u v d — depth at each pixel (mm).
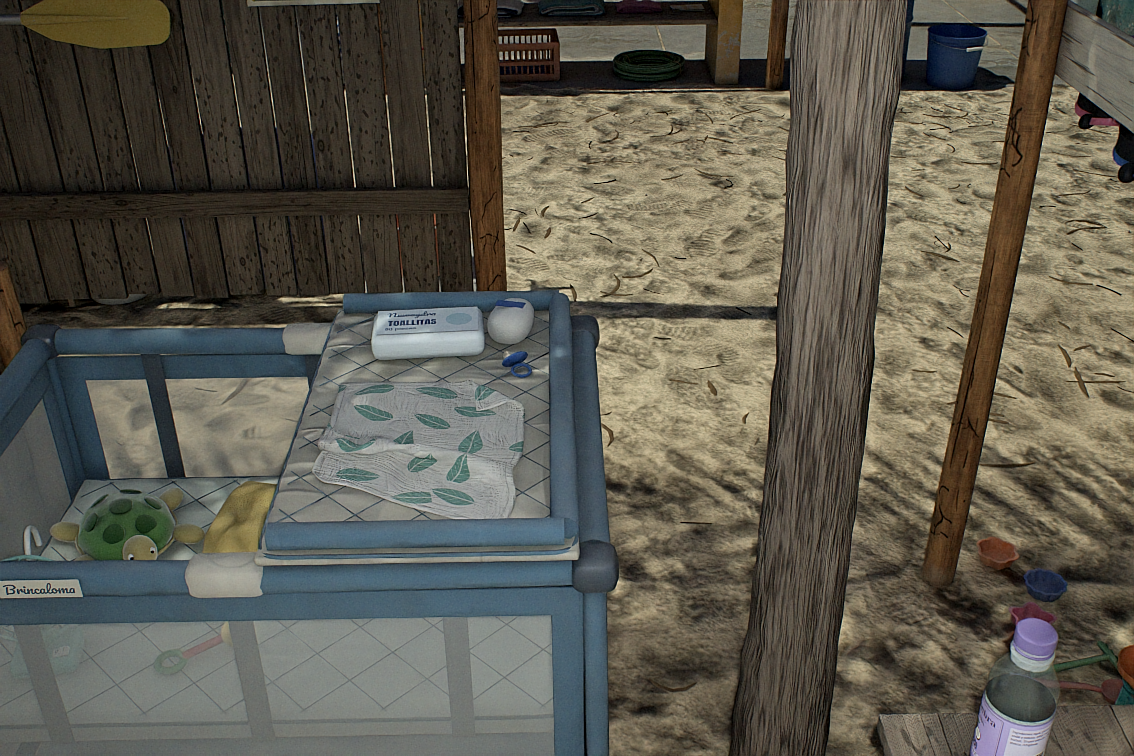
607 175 4934
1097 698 2364
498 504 1628
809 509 1556
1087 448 3144
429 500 1638
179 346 2144
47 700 1716
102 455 2286
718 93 5885
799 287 1411
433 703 1775
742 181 4853
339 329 2088
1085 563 2727
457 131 3594
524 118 5595
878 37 1257
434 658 1857
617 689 2397
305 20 3418
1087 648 2485
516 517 1605
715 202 4669
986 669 2434
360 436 1775
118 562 1582
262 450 3162
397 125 3581
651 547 2798
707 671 2441
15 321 2225
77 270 3808
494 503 1630
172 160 3626
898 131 5372
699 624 2564
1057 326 3741
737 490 2989
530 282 4050
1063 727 1331
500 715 1762
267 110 3551
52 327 2155
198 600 1606
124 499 2098
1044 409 3309
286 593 1603
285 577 1568
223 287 3847
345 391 1894
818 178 1342
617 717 2332
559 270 4126
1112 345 3630
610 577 1562
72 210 3665
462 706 1735
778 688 1707
